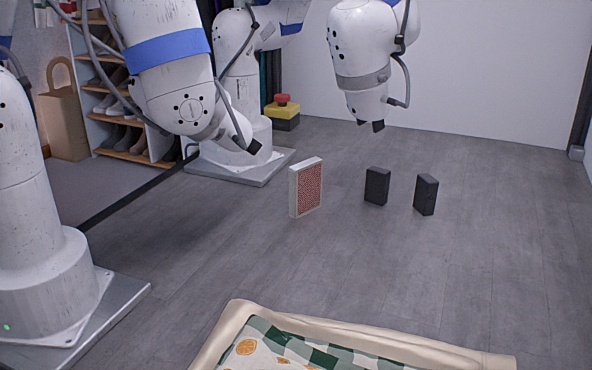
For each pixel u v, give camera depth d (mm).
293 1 783
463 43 965
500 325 500
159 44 416
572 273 581
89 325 482
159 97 446
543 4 866
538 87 941
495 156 937
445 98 1032
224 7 1888
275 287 560
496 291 553
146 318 512
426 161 913
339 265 600
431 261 609
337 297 543
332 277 578
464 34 956
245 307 489
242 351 413
